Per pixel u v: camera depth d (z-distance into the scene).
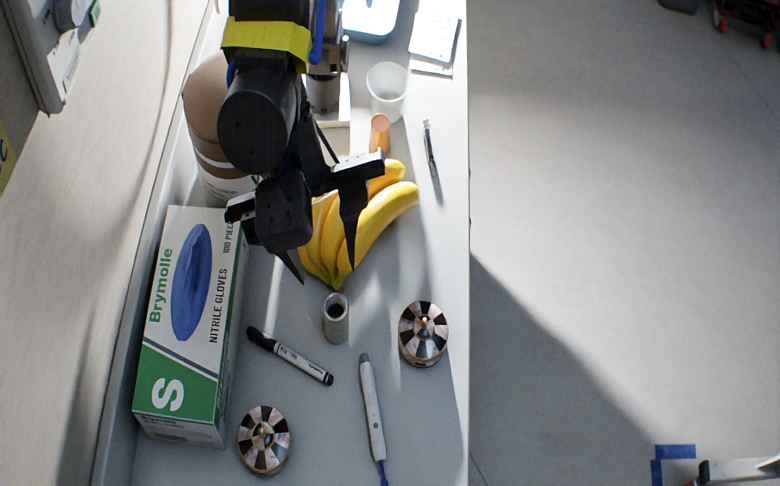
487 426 1.745
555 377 1.824
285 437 0.747
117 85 0.667
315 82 0.944
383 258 0.898
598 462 1.712
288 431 0.753
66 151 0.555
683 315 1.948
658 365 1.861
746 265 2.061
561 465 1.704
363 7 1.124
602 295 1.960
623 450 1.731
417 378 0.822
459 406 0.809
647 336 1.905
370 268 0.890
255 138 0.489
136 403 0.691
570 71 2.402
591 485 1.681
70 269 0.581
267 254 0.887
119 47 0.660
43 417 0.524
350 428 0.785
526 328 1.890
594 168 2.190
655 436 1.754
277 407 0.789
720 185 2.218
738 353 1.896
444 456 0.778
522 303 1.927
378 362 0.828
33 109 0.480
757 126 2.397
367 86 1.042
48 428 0.535
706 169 2.247
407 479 0.761
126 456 0.708
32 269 0.500
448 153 0.991
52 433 0.543
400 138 0.997
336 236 0.819
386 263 0.895
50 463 0.536
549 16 2.541
